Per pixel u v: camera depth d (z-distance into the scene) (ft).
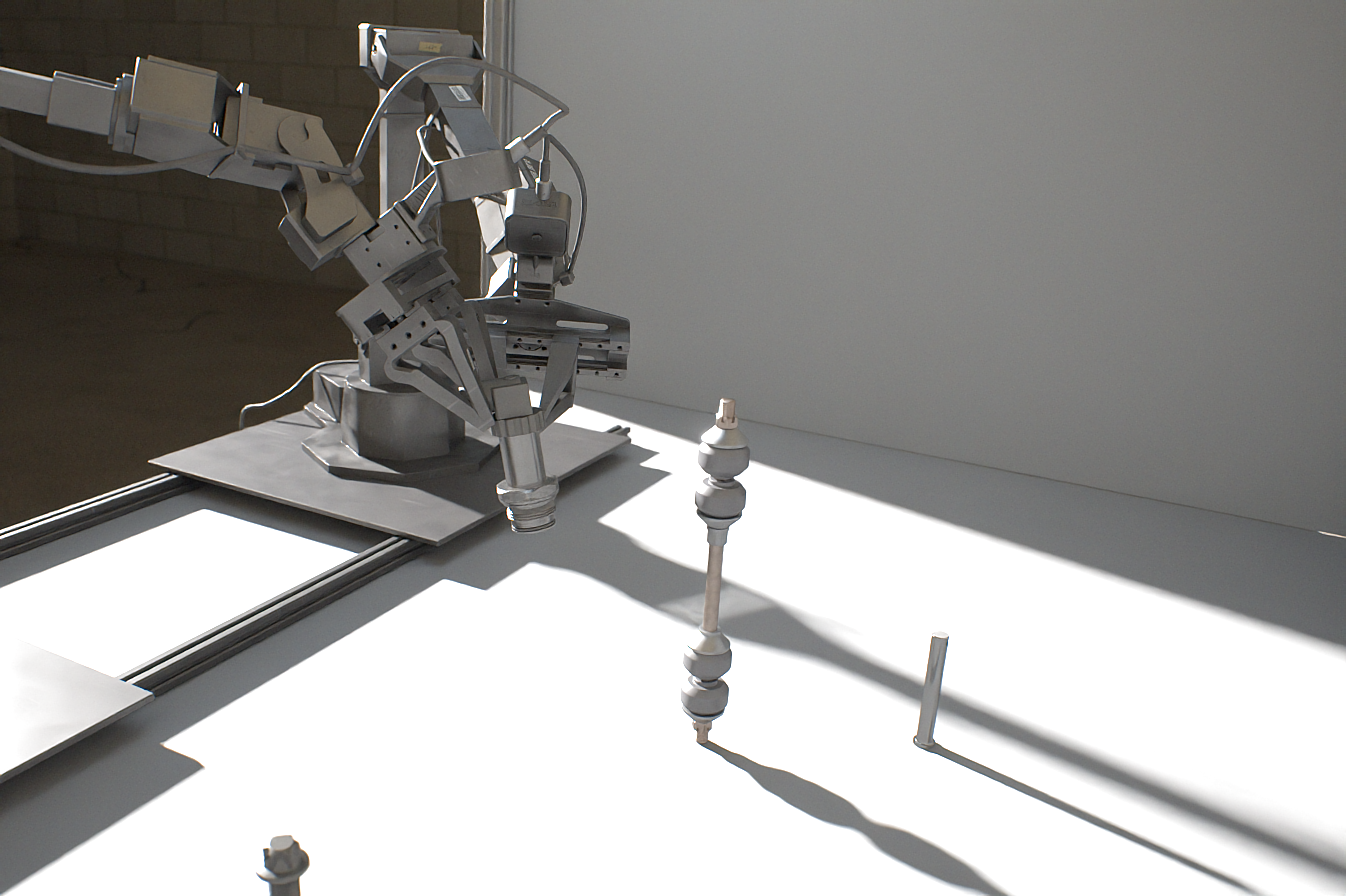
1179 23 3.970
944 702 2.885
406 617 3.150
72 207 23.830
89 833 2.200
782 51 4.621
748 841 2.315
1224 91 3.965
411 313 2.319
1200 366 4.240
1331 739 2.804
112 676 2.756
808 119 4.649
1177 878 2.267
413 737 2.597
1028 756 2.668
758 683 2.924
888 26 4.413
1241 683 3.059
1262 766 2.673
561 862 2.219
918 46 4.384
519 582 3.405
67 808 2.267
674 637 3.135
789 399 5.014
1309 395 4.100
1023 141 4.308
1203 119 4.018
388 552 3.395
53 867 2.099
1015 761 2.645
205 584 3.262
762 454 4.685
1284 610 3.523
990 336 4.558
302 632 3.031
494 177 2.304
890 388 4.798
